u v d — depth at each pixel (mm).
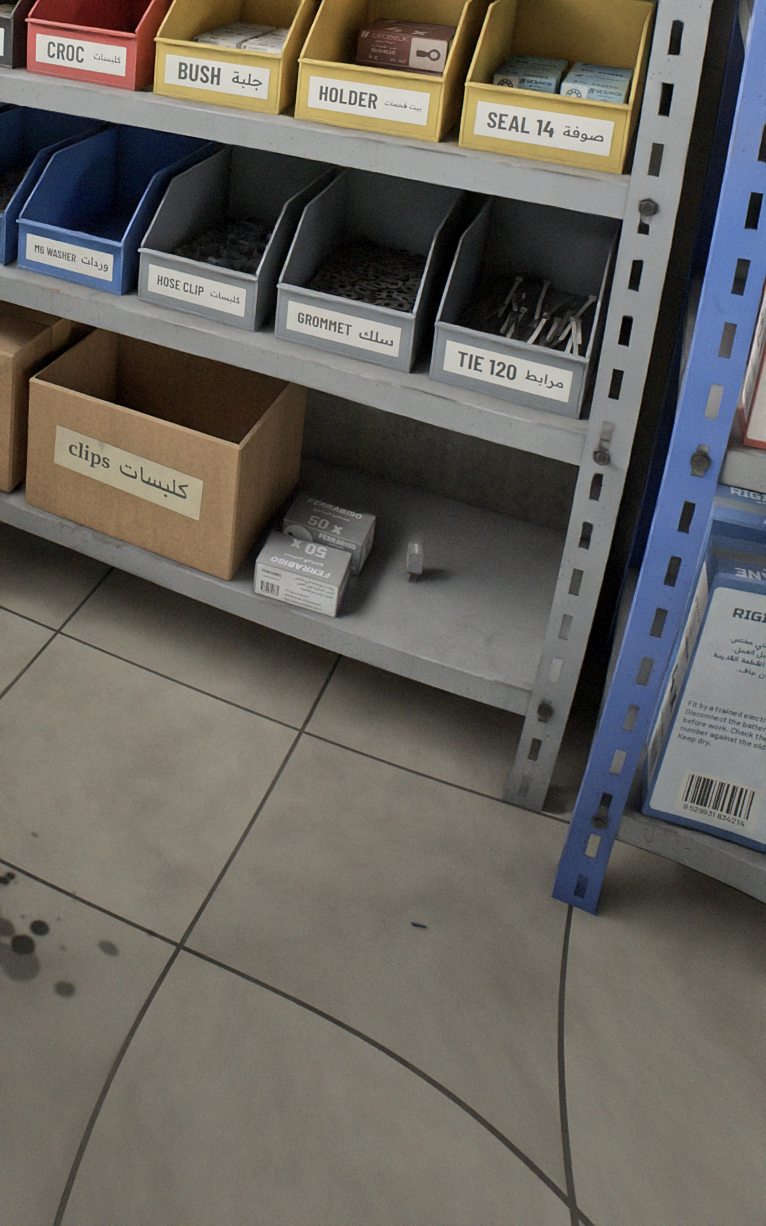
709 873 866
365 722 1161
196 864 976
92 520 1243
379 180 1268
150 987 849
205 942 893
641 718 869
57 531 1261
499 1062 808
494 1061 808
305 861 981
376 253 1244
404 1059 803
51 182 1283
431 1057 806
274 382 1344
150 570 1208
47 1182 729
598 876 911
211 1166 740
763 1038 853
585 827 909
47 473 1262
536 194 938
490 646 1085
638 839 890
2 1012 822
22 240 1240
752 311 779
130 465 1203
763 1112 818
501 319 1112
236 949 886
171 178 1262
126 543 1226
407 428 1360
